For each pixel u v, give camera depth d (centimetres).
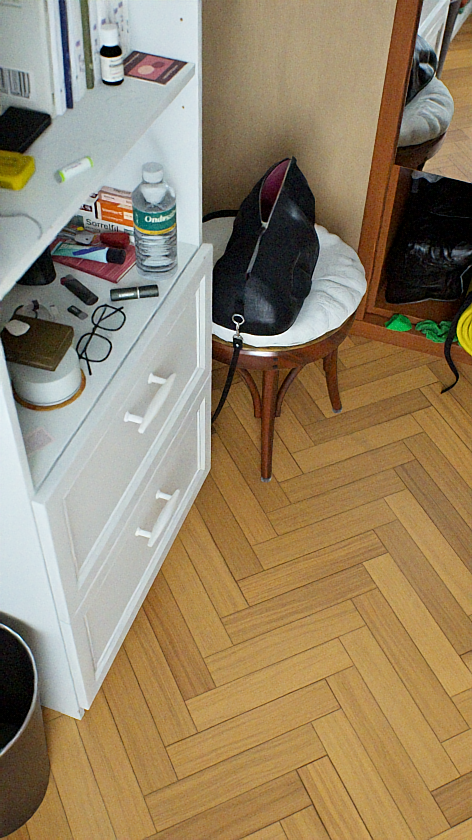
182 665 165.7
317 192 203.7
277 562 181.7
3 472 108.3
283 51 183.2
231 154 204.8
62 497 115.8
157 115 116.9
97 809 147.7
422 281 215.6
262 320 160.3
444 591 178.0
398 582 179.1
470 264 208.9
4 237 96.0
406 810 148.8
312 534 186.7
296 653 167.9
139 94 118.3
